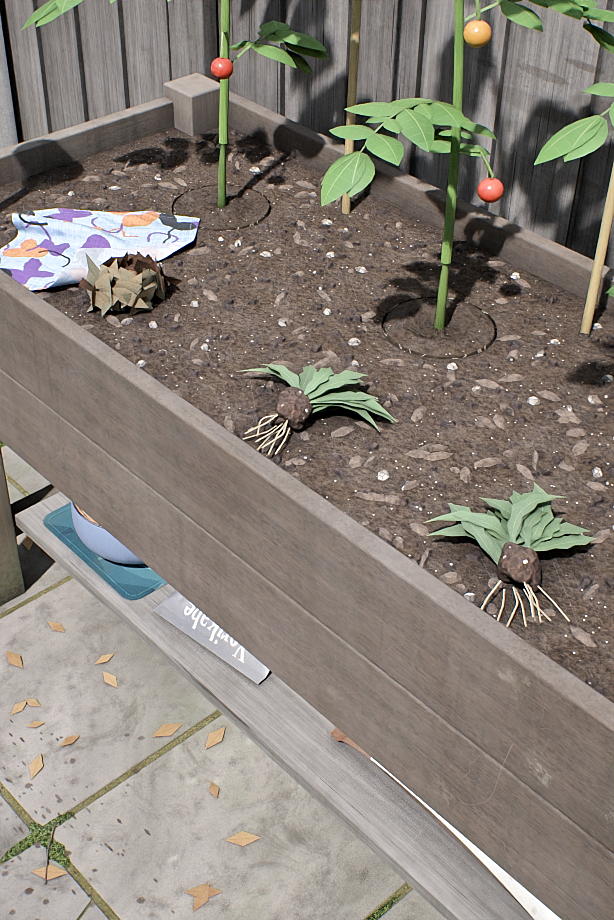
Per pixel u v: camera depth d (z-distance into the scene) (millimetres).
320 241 1678
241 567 1332
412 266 1633
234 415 1368
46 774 1874
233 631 1412
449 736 1163
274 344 1475
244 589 1349
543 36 1542
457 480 1286
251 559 1308
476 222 1660
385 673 1205
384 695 1221
